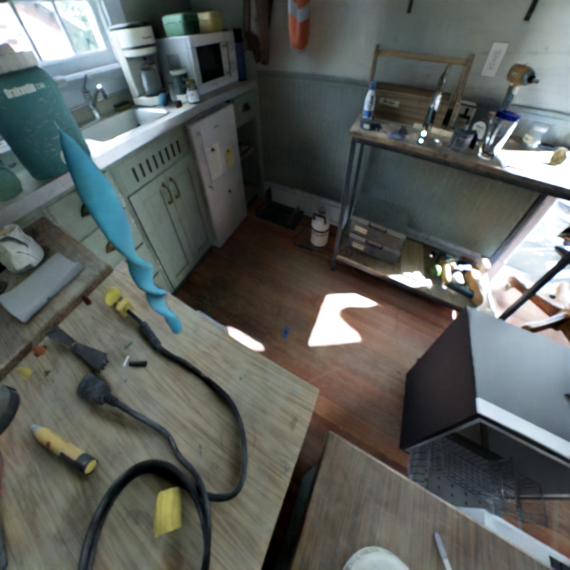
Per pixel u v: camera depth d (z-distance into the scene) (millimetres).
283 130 1717
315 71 1357
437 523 271
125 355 375
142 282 295
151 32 1058
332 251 1779
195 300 1531
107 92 1165
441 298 1308
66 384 344
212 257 1778
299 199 2026
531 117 964
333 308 1464
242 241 1879
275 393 337
